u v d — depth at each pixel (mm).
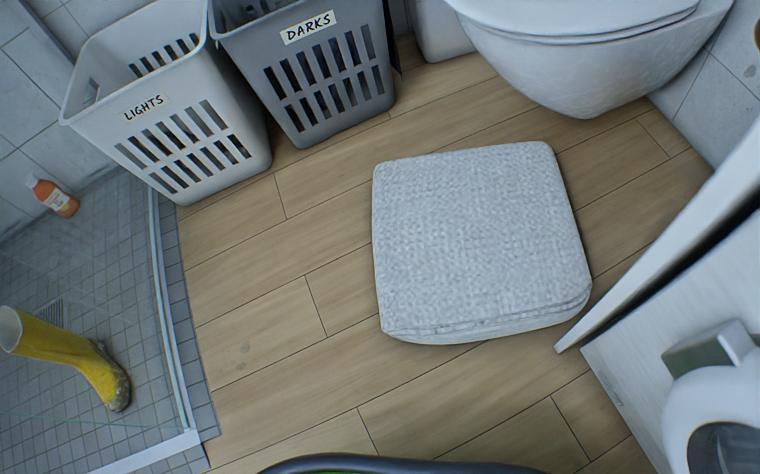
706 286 309
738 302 277
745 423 254
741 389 245
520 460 643
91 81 714
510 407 691
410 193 785
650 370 473
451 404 692
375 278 736
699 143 962
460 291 693
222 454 618
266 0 842
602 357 620
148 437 611
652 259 310
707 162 958
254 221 867
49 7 539
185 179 807
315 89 829
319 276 808
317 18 689
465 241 737
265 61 696
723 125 862
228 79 725
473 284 700
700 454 369
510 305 685
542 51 568
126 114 590
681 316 362
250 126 817
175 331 724
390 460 426
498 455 648
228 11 791
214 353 716
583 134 993
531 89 689
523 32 519
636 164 952
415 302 683
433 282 700
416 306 680
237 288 787
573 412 685
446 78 1084
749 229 241
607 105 799
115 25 660
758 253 241
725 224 358
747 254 251
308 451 637
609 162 953
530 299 690
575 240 745
